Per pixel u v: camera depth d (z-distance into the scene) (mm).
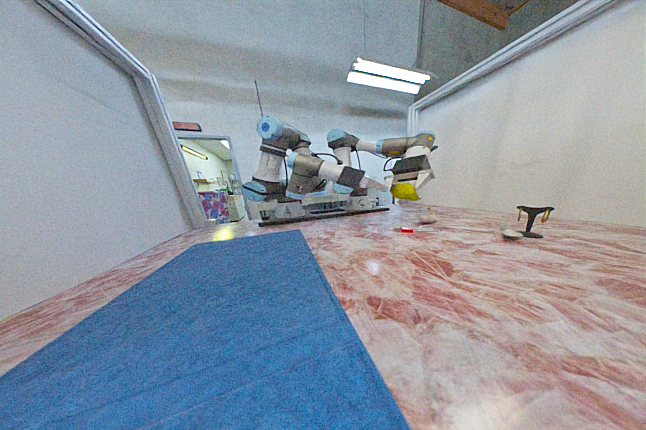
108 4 1692
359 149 642
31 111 244
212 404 98
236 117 2325
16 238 204
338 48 2541
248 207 2696
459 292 184
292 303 179
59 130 273
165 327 157
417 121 803
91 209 295
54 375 119
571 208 434
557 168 447
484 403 93
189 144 3488
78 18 302
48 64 275
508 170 537
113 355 132
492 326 140
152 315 174
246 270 260
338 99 2746
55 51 289
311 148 2807
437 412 91
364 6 2511
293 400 97
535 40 414
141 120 462
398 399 97
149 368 120
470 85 589
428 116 760
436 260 260
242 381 109
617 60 345
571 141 418
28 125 238
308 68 2472
